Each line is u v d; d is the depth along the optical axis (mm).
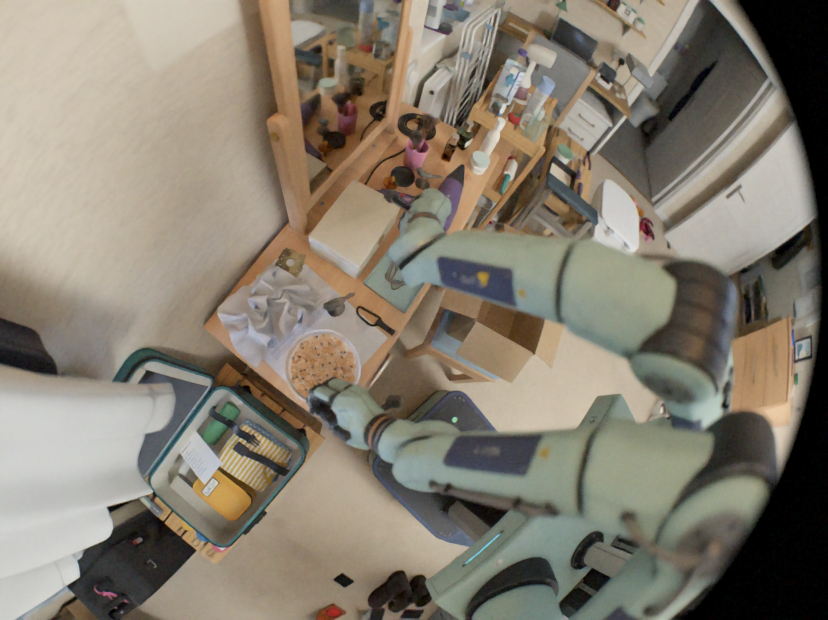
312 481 1233
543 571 250
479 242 300
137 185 360
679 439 82
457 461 254
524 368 1380
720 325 80
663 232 1667
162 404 349
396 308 747
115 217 354
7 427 115
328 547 1107
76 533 262
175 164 401
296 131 493
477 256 295
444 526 924
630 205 1225
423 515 949
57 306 321
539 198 1226
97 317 410
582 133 1555
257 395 952
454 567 342
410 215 527
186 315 668
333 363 657
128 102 269
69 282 327
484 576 291
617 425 133
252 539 1116
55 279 301
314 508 1184
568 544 289
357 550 1098
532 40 1073
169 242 489
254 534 1127
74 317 361
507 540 321
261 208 698
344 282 771
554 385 1337
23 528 143
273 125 448
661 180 1636
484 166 840
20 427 128
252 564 1060
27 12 93
